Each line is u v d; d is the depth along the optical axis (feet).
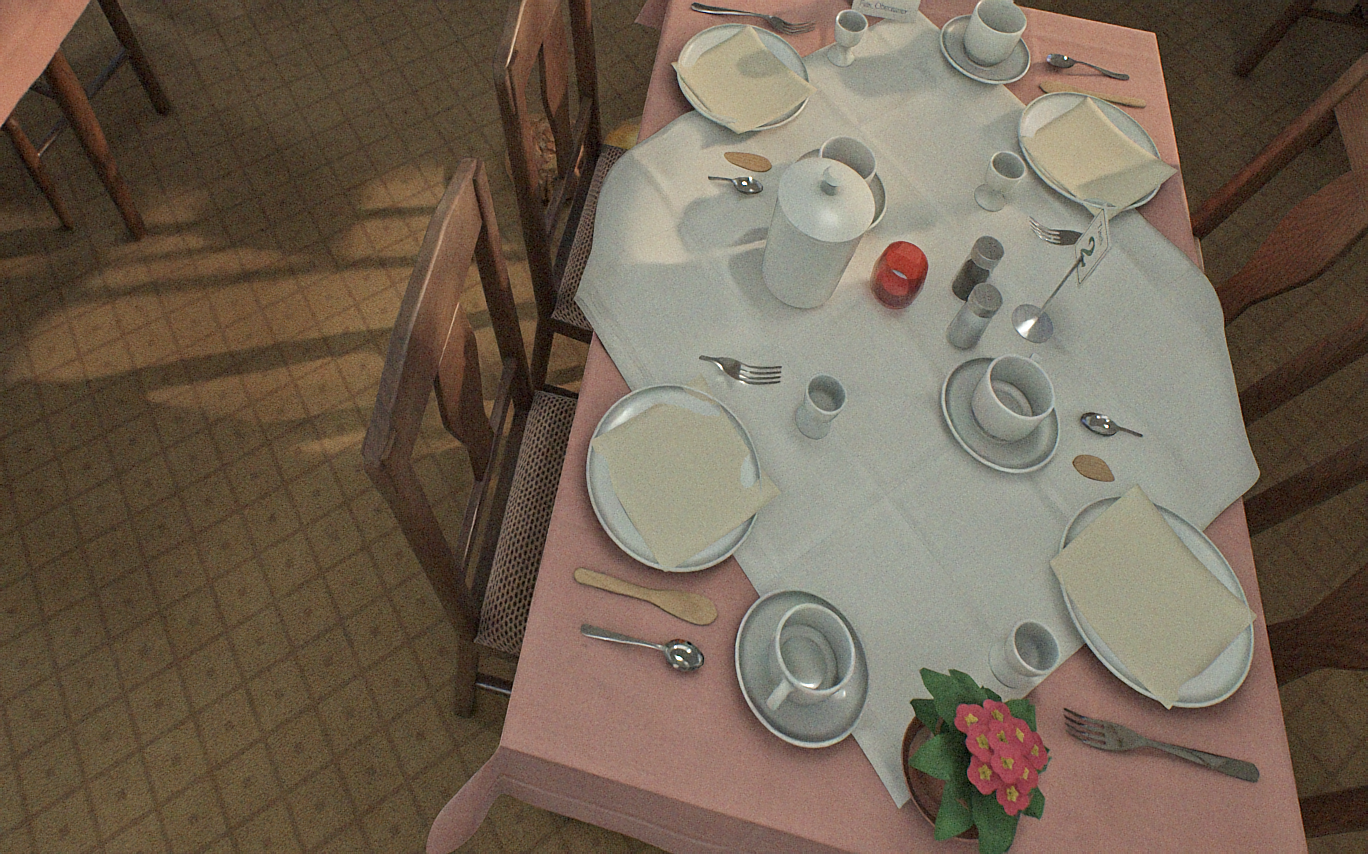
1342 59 8.432
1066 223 4.012
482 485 3.923
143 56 7.153
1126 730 2.908
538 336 5.113
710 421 3.404
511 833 4.979
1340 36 8.598
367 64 7.998
